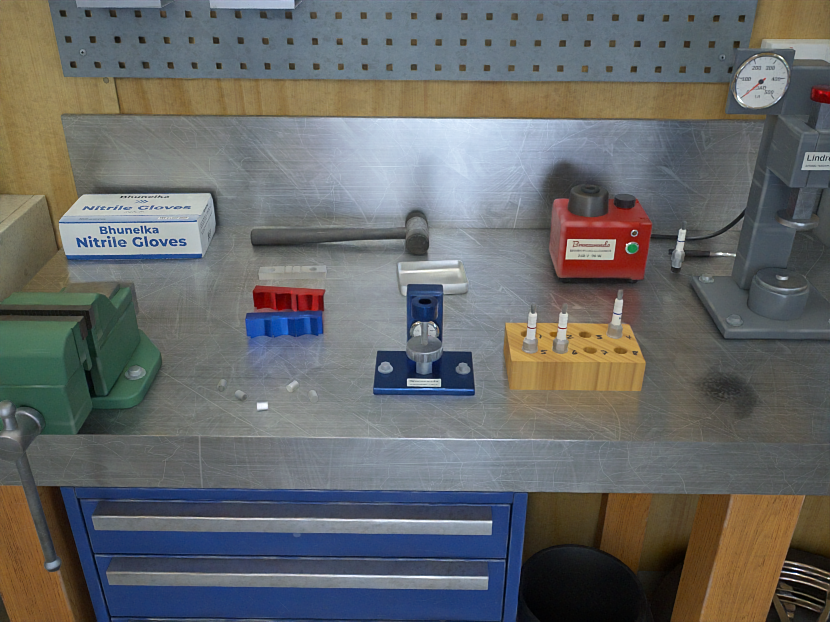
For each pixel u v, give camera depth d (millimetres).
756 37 1236
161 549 1038
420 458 883
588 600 1435
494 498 989
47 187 1369
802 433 881
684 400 934
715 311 1090
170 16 1213
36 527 832
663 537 1749
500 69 1245
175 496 994
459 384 943
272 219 1369
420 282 1190
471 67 1244
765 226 1093
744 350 1031
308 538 1026
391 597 1077
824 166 968
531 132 1290
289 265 1242
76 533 1026
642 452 875
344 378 970
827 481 892
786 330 1047
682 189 1335
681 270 1235
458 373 963
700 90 1276
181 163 1323
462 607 1085
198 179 1336
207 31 1223
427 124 1286
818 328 1050
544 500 1701
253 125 1290
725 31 1214
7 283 1244
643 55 1232
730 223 1298
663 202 1346
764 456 876
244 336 1055
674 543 1757
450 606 1084
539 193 1341
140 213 1252
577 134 1291
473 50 1232
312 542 1029
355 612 1092
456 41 1226
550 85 1275
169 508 989
